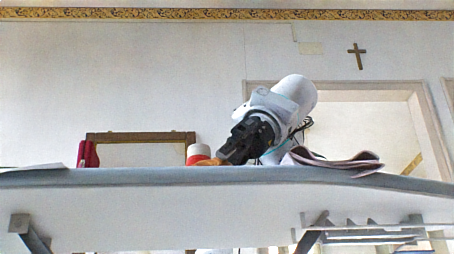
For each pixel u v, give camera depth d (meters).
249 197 0.766
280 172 0.723
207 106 2.658
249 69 2.806
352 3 3.060
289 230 0.930
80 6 2.974
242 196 0.761
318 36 2.967
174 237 0.937
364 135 4.656
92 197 0.737
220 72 2.782
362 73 2.840
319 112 4.234
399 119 4.410
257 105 0.949
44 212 0.785
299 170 0.727
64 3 2.946
